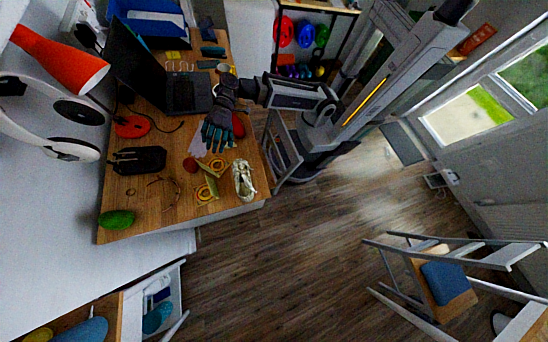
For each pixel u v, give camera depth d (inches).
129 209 19.51
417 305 35.99
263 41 44.71
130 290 23.43
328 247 49.59
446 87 67.68
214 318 37.46
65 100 12.79
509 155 53.04
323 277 45.77
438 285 33.29
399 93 19.16
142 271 23.73
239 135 25.88
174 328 30.79
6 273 11.57
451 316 32.25
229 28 39.89
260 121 65.27
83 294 15.85
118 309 20.72
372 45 24.74
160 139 24.09
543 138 46.38
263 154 39.30
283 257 45.85
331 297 44.08
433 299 32.94
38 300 12.80
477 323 49.05
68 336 16.50
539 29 45.82
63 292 14.41
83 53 13.20
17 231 12.55
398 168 69.86
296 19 62.86
